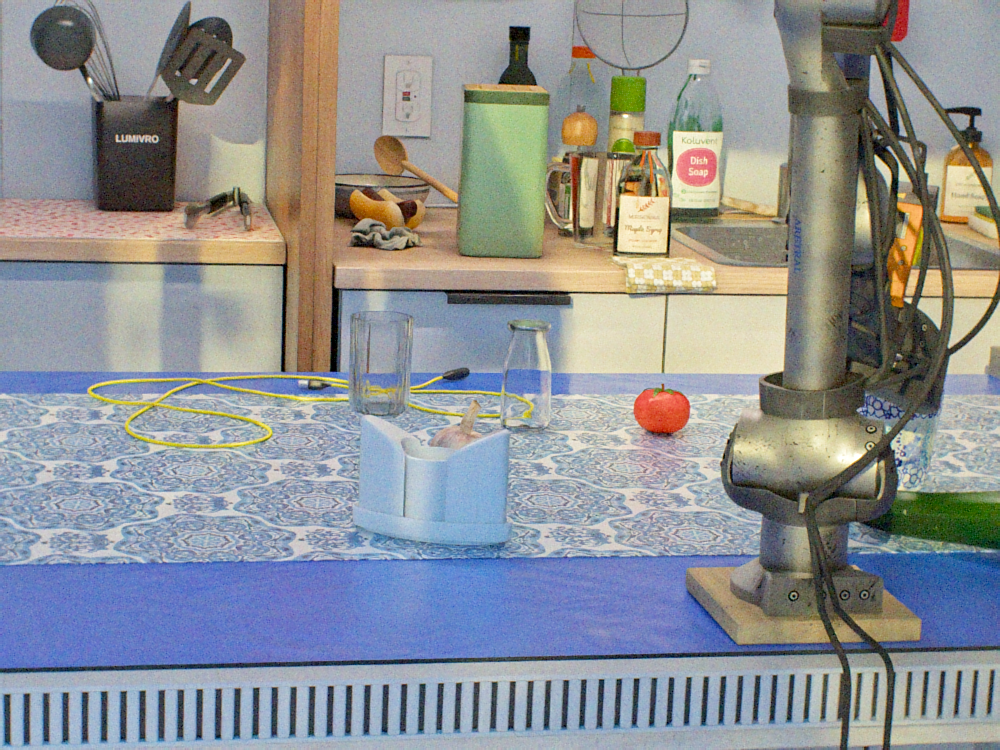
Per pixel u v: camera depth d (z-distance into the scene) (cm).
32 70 302.2
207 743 144.7
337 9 250.4
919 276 150.5
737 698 151.7
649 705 150.3
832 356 155.9
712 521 188.6
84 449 205.2
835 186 151.5
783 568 159.6
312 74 251.4
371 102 311.2
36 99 303.1
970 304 271.3
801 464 157.5
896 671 153.1
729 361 267.3
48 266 269.3
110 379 237.9
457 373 244.6
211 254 271.1
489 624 157.7
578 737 154.0
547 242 283.7
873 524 186.8
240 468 200.4
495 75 313.6
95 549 172.3
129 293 271.7
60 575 165.3
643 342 264.9
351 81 310.1
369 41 309.4
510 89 265.9
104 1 302.0
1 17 300.8
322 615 158.2
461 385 242.5
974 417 236.3
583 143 301.1
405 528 178.0
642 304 263.9
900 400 184.8
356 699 146.1
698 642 155.6
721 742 156.2
